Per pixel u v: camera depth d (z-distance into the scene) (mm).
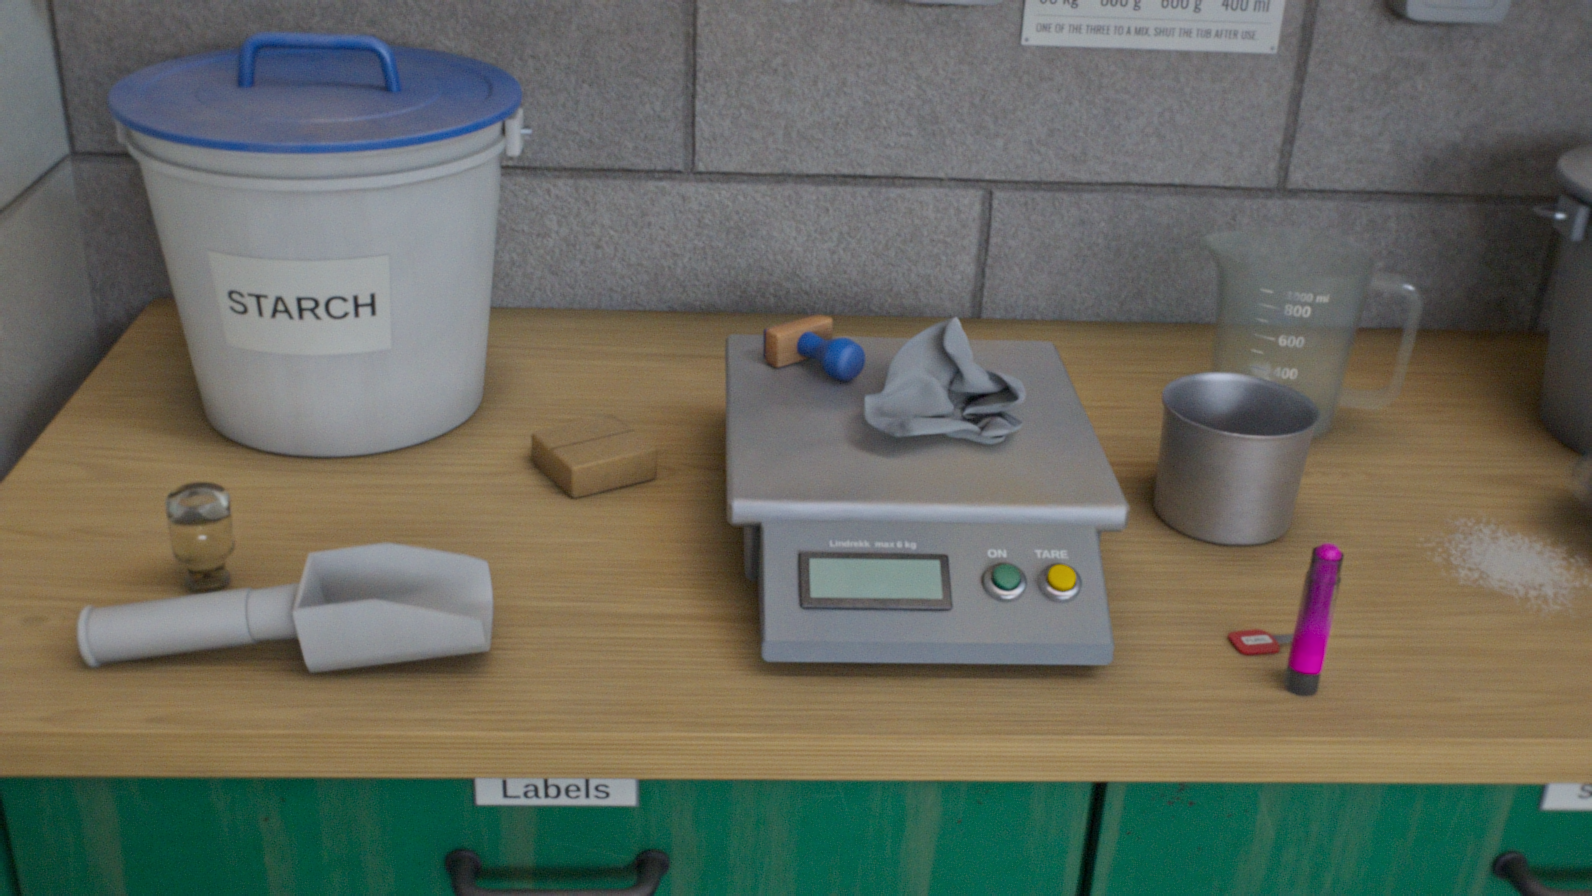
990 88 1395
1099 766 936
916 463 1051
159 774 906
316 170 1066
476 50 1359
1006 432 1060
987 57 1383
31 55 1299
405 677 949
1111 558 1108
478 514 1121
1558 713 970
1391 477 1235
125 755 899
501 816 985
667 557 1082
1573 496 1221
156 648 938
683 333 1418
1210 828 1016
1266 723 947
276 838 983
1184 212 1452
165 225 1128
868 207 1435
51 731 892
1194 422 1186
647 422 1260
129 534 1077
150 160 1091
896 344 1223
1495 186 1456
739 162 1412
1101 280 1476
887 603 967
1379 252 1478
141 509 1106
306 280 1106
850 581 974
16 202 1276
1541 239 1481
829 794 990
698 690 950
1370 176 1446
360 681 943
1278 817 1015
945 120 1405
